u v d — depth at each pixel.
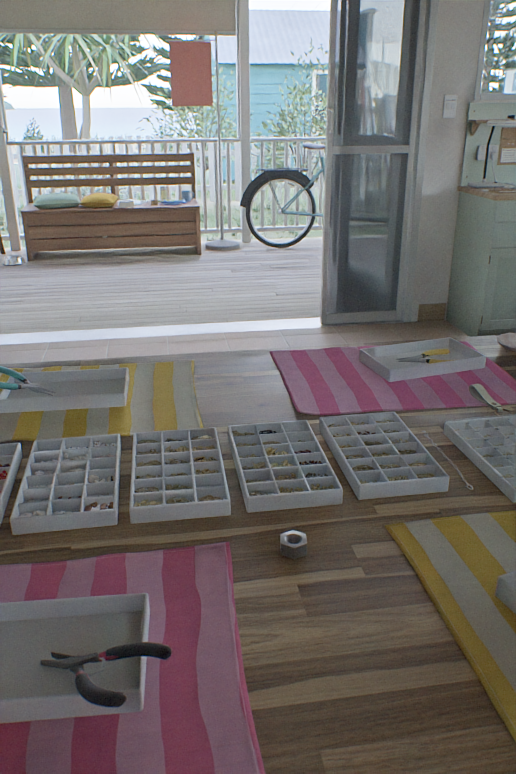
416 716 0.568
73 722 0.563
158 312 4.297
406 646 0.641
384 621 0.672
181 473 0.924
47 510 0.823
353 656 0.630
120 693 0.530
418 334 3.859
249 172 6.232
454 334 3.857
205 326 4.006
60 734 0.552
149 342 3.754
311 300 4.541
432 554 0.769
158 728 0.557
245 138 6.112
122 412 1.131
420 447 0.973
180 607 0.691
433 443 1.019
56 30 5.581
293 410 1.138
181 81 5.658
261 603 0.698
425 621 0.672
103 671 0.608
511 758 0.531
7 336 3.851
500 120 3.460
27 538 0.805
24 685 0.594
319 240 6.547
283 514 0.849
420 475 0.910
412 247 3.902
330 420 1.062
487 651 0.632
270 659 0.627
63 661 0.599
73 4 5.537
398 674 0.610
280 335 3.855
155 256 5.891
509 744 0.543
